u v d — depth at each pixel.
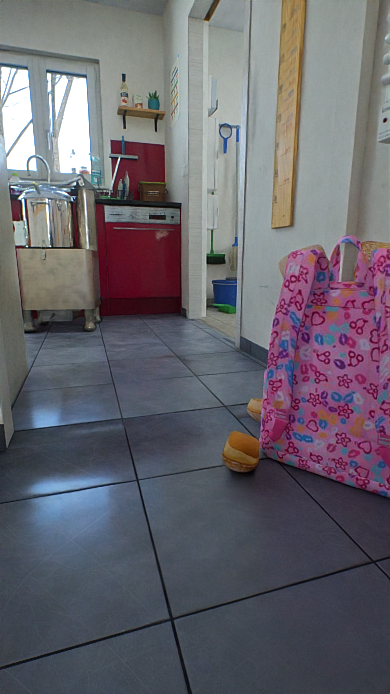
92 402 1.237
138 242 2.927
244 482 0.799
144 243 2.942
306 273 0.685
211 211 2.889
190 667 0.437
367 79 1.000
